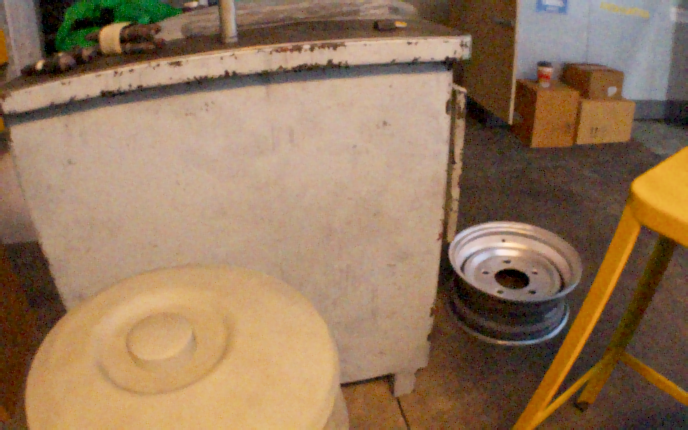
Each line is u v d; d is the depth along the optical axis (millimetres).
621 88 2252
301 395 403
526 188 1851
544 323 1083
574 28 2318
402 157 687
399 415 925
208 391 381
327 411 410
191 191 642
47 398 365
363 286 784
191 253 687
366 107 640
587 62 2434
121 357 432
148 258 675
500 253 1293
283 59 561
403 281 798
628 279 1273
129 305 487
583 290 1251
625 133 2331
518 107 2348
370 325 830
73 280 664
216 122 605
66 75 514
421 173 707
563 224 1587
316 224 709
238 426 359
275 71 568
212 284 521
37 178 576
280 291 534
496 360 1047
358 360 868
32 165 566
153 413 355
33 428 347
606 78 2189
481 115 2570
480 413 911
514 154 2178
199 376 413
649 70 2550
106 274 672
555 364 525
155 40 595
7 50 1229
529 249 1292
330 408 415
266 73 589
